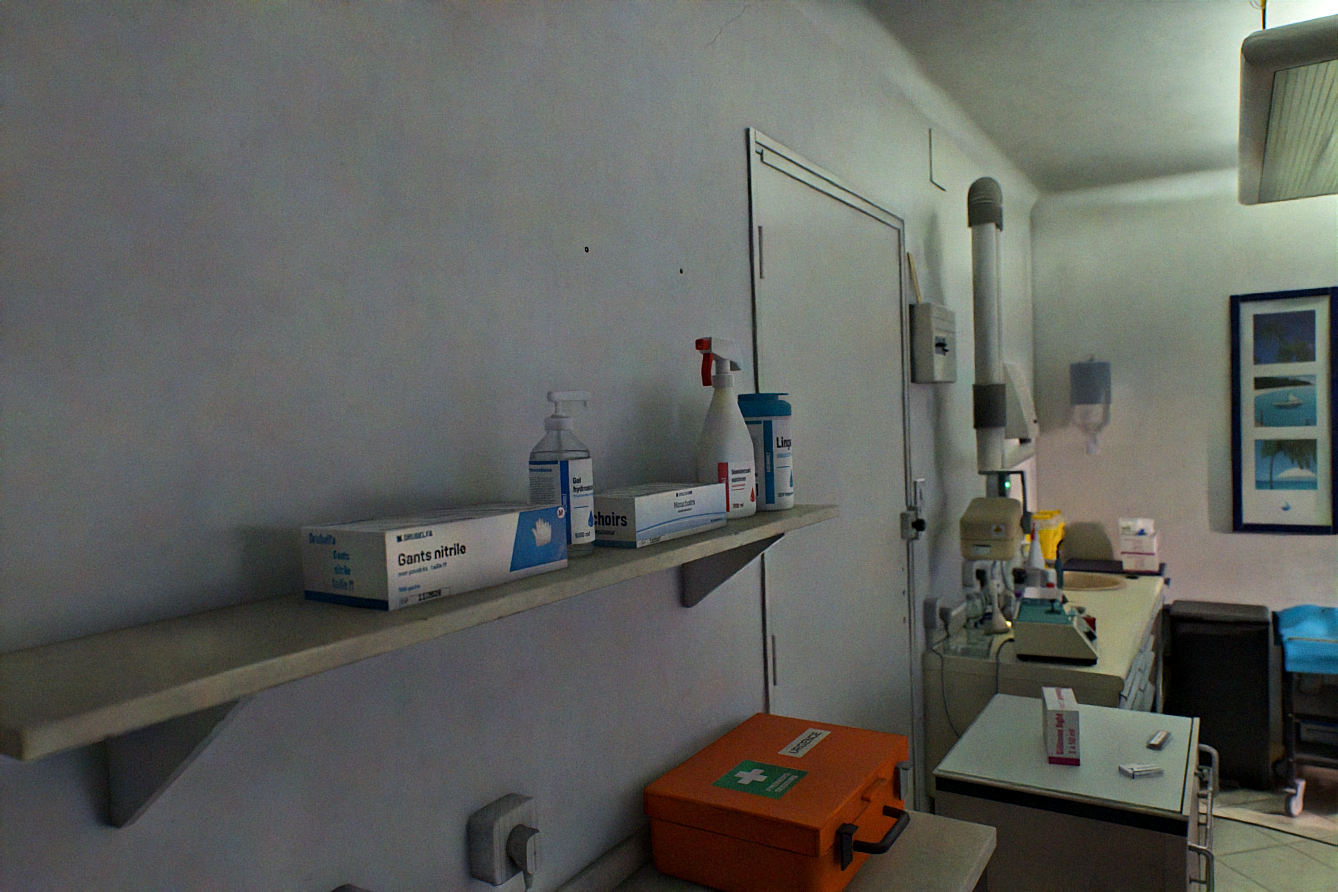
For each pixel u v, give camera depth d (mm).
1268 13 2198
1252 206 3661
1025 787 1785
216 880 808
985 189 2618
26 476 684
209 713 646
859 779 1324
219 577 813
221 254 818
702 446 1336
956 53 2373
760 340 1730
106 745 730
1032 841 1779
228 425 822
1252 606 3632
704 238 1568
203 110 805
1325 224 3537
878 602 2311
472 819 1072
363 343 951
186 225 791
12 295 677
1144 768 1808
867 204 2252
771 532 1279
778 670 1802
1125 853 1690
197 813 794
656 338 1434
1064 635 2440
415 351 1011
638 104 1398
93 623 723
